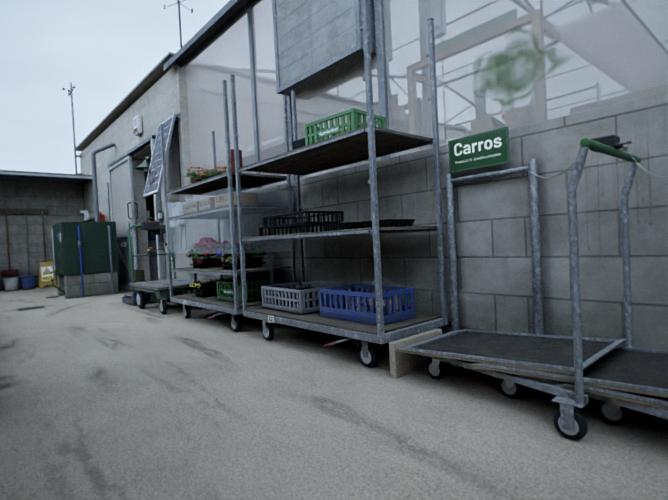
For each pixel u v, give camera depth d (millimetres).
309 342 2830
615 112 1776
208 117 4869
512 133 2110
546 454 1266
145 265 6969
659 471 1150
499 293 2205
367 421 1558
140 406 1822
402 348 1927
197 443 1451
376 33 2842
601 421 1464
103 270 6679
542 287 2038
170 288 4108
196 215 3816
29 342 3291
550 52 2050
